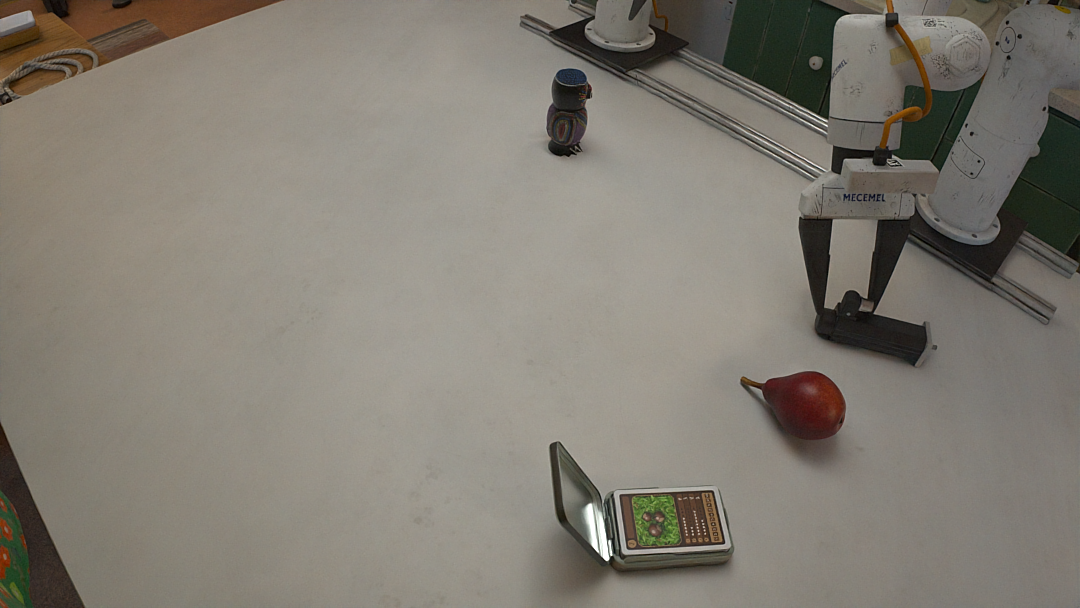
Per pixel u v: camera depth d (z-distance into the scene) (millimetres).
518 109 1098
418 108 1088
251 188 937
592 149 1032
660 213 938
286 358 742
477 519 629
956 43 618
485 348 766
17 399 681
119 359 727
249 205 912
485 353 761
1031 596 584
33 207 896
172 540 593
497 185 962
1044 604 579
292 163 979
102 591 554
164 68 1164
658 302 825
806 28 1712
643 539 596
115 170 957
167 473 639
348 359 746
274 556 592
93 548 580
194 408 691
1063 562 608
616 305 819
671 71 1214
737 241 908
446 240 881
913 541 625
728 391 741
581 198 951
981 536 628
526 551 610
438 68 1179
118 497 617
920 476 675
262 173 961
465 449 678
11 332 743
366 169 974
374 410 704
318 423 689
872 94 655
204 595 562
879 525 636
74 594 1377
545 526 627
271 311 787
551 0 1399
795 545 621
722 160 1032
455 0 1379
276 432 679
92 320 763
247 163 976
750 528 633
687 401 730
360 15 1318
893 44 634
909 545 622
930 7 711
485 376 740
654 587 591
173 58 1189
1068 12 702
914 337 755
